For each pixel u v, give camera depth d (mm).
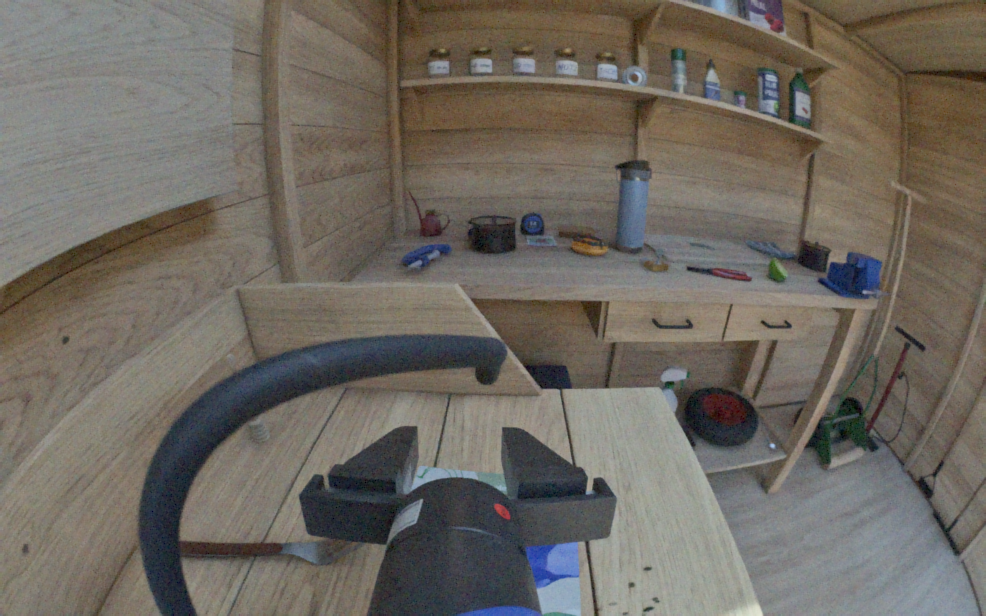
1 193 71
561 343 1449
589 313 915
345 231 850
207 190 325
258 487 291
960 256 598
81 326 196
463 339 73
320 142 676
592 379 1514
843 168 1014
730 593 183
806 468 1130
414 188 1225
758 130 1027
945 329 724
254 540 236
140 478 219
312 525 146
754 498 1073
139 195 226
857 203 1065
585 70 1020
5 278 87
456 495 132
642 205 896
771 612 628
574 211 1230
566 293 737
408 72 1052
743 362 1447
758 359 1308
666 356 1451
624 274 793
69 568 95
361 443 363
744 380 1366
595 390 445
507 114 1104
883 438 1097
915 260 935
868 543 662
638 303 777
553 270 814
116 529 169
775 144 1038
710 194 1158
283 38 420
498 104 1091
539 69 1031
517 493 163
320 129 667
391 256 934
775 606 642
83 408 166
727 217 1186
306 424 384
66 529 111
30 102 72
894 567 487
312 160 654
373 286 392
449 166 1188
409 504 135
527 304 1386
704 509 265
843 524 802
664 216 1211
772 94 833
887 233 1088
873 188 1015
